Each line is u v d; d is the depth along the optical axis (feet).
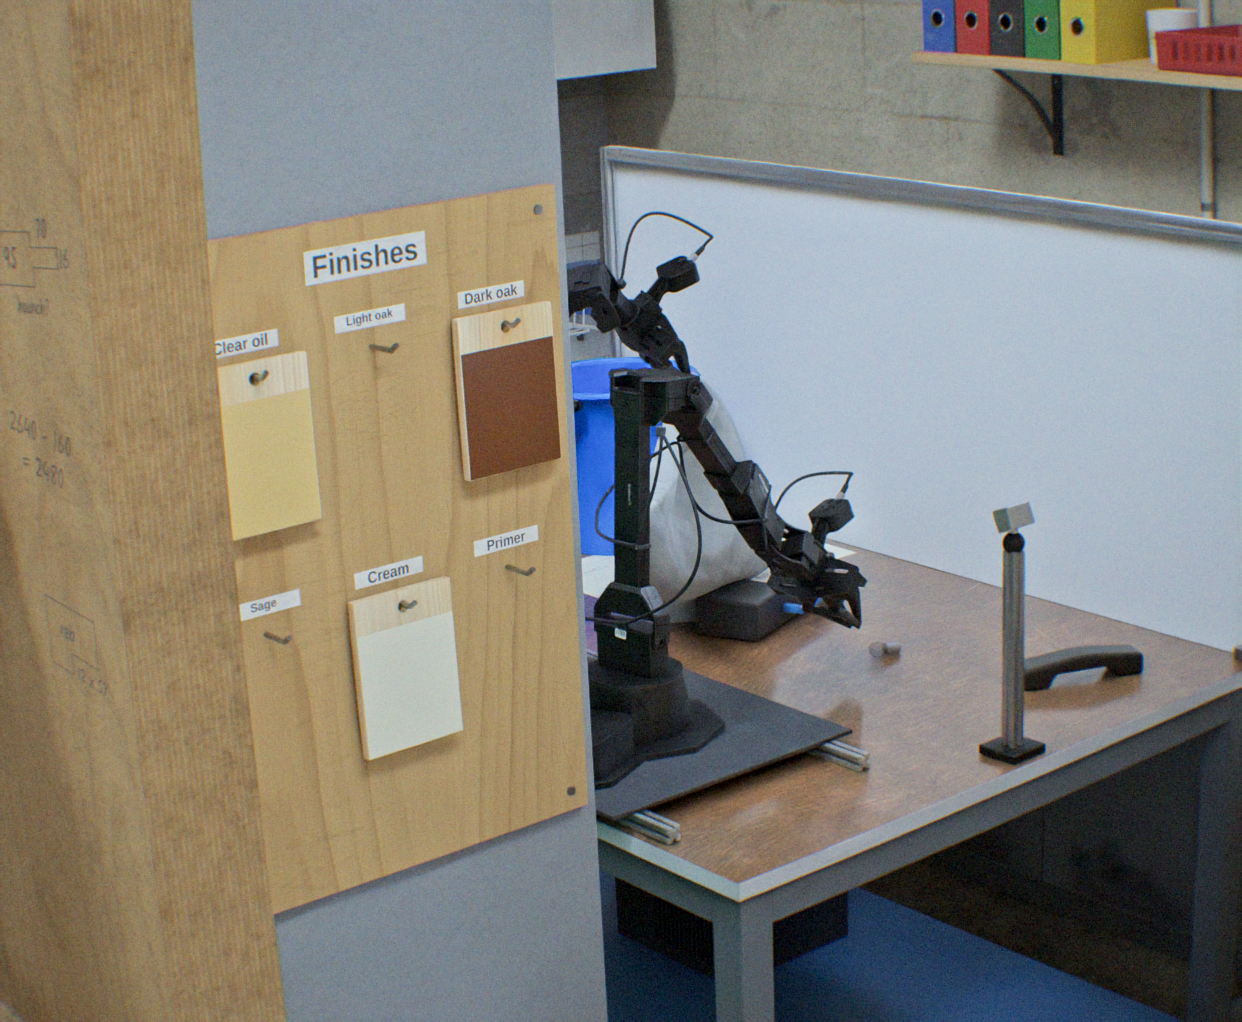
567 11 15.825
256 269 6.108
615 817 8.778
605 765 9.074
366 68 6.263
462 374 6.522
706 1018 11.123
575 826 7.254
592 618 9.322
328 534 6.412
